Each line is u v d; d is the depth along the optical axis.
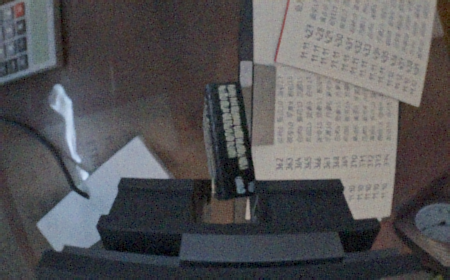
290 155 0.336
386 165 0.336
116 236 0.071
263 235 0.069
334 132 0.333
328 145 0.334
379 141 0.333
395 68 0.319
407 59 0.317
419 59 0.317
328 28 0.315
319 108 0.330
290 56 0.320
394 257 0.060
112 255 0.068
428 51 0.315
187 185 0.088
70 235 0.343
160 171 0.330
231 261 0.063
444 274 0.241
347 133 0.332
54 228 0.342
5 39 0.312
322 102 0.329
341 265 0.060
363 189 0.340
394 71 0.319
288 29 0.316
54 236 0.344
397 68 0.319
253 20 0.323
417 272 0.055
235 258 0.063
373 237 0.071
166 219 0.074
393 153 0.334
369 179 0.338
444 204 0.313
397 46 0.315
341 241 0.071
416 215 0.331
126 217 0.074
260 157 0.337
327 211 0.080
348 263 0.060
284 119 0.332
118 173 0.331
